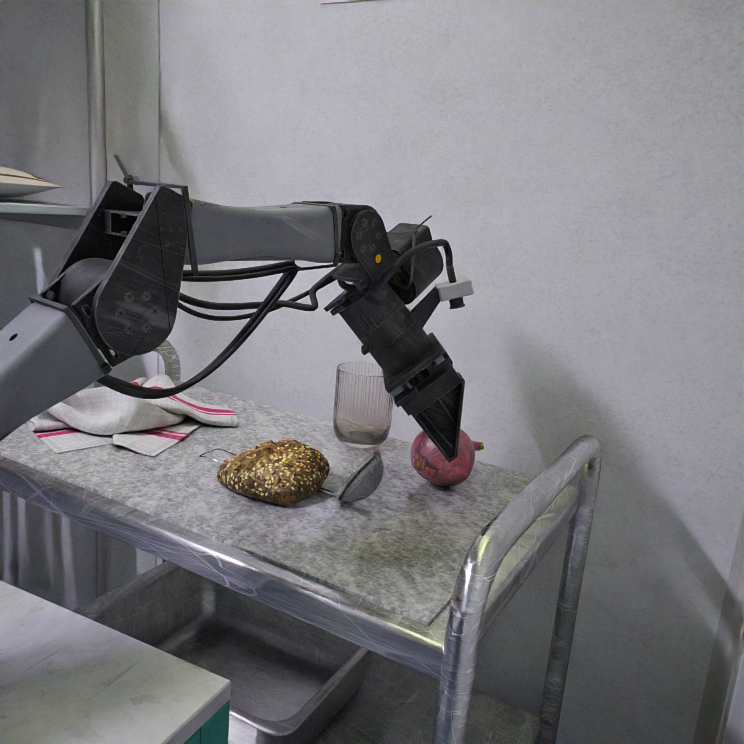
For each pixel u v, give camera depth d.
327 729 0.856
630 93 0.780
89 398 0.867
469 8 0.854
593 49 0.792
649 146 0.779
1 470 0.756
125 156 1.190
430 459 0.754
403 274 0.743
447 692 0.503
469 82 0.869
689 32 0.743
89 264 0.520
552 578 0.926
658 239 0.790
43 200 1.316
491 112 0.861
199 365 1.187
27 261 1.372
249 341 1.121
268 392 1.119
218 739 0.503
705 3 0.731
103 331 0.492
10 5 1.268
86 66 1.199
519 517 0.550
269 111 1.026
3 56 1.302
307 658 0.977
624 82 0.781
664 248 0.789
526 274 0.873
